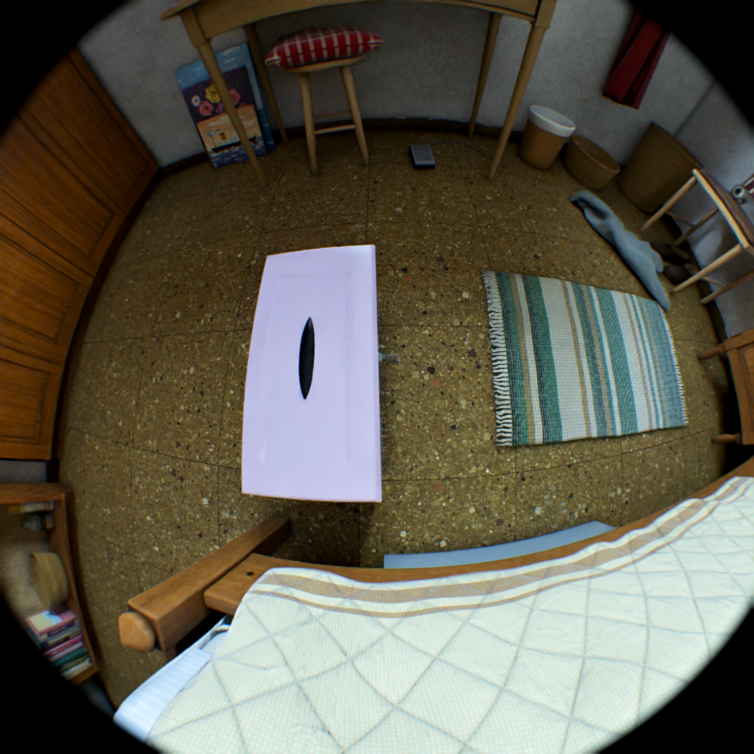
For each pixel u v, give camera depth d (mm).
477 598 226
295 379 347
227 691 82
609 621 124
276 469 309
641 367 598
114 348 696
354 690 110
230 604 202
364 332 358
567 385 598
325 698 97
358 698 102
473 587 250
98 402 637
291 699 89
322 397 339
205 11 191
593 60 413
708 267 463
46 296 491
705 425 519
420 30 494
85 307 728
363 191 827
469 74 662
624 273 707
